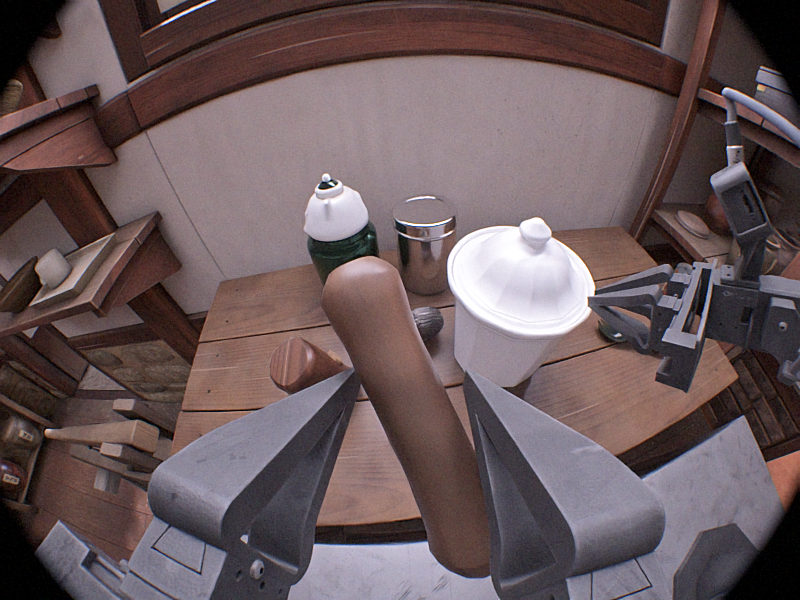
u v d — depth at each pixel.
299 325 0.486
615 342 0.399
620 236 0.588
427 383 0.085
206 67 0.305
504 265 0.264
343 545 0.275
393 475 0.311
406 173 0.542
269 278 0.580
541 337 0.243
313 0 0.267
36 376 0.924
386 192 0.569
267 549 0.055
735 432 0.253
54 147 0.213
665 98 0.395
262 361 0.439
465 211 0.628
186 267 0.620
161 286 0.645
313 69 0.365
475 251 0.317
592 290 0.270
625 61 0.339
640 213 0.578
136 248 0.420
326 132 0.455
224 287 0.577
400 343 0.084
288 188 0.527
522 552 0.051
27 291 0.325
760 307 0.086
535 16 0.301
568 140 0.502
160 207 0.483
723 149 0.474
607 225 0.702
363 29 0.316
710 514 0.189
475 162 0.537
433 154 0.516
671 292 0.167
